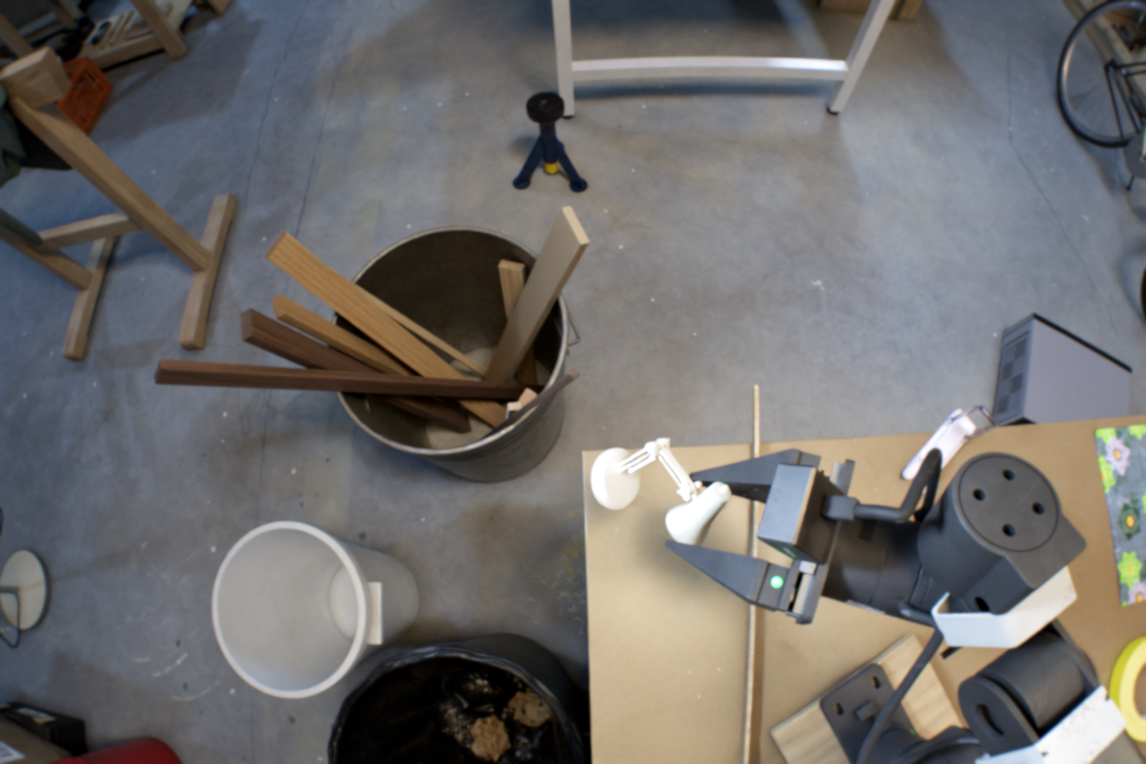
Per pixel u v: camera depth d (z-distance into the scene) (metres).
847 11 2.026
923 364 1.529
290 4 2.205
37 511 1.501
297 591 1.248
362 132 1.887
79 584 1.422
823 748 0.466
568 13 1.425
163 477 1.522
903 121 1.822
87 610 1.396
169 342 1.665
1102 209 1.691
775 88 1.877
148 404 1.600
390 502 1.477
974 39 1.989
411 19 2.087
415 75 1.967
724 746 0.488
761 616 0.525
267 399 1.584
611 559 0.550
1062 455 0.553
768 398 1.520
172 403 1.596
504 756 1.251
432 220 1.744
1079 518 0.529
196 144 1.944
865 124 1.817
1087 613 0.494
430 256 1.145
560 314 1.067
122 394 1.616
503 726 1.250
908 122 1.820
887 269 1.629
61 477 1.535
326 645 1.243
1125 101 1.484
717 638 0.521
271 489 1.500
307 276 0.918
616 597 0.539
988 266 1.623
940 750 0.329
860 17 2.019
